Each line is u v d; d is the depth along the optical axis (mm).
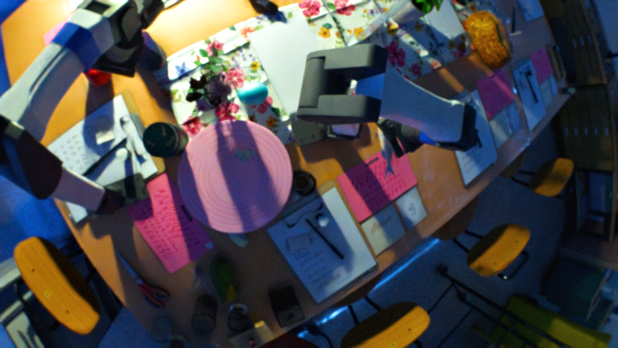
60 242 1009
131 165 569
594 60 1461
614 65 1500
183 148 572
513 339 2010
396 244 809
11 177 191
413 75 768
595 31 1320
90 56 250
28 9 410
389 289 1743
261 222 612
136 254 592
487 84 872
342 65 289
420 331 840
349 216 744
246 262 679
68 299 578
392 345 836
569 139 2089
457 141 367
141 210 588
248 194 597
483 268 973
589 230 2383
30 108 178
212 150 565
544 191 1094
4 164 184
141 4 316
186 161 551
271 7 609
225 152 574
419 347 819
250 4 616
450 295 1949
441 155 828
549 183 1124
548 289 2419
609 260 1818
